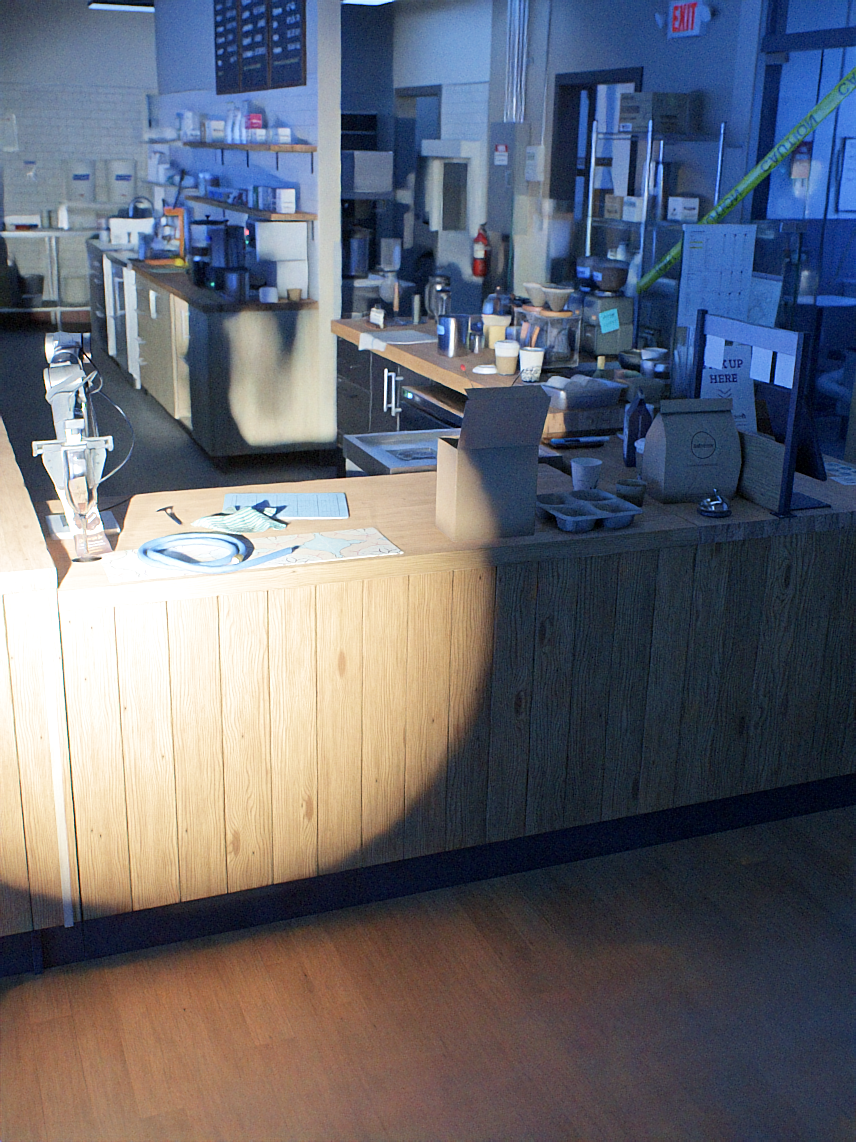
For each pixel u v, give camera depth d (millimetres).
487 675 2930
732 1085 2457
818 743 3385
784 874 3179
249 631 2675
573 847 3198
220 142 7978
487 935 2906
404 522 2997
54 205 11905
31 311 12118
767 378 3141
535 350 4373
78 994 2676
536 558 2877
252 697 2725
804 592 3205
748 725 3273
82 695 2582
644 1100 2413
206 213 9105
